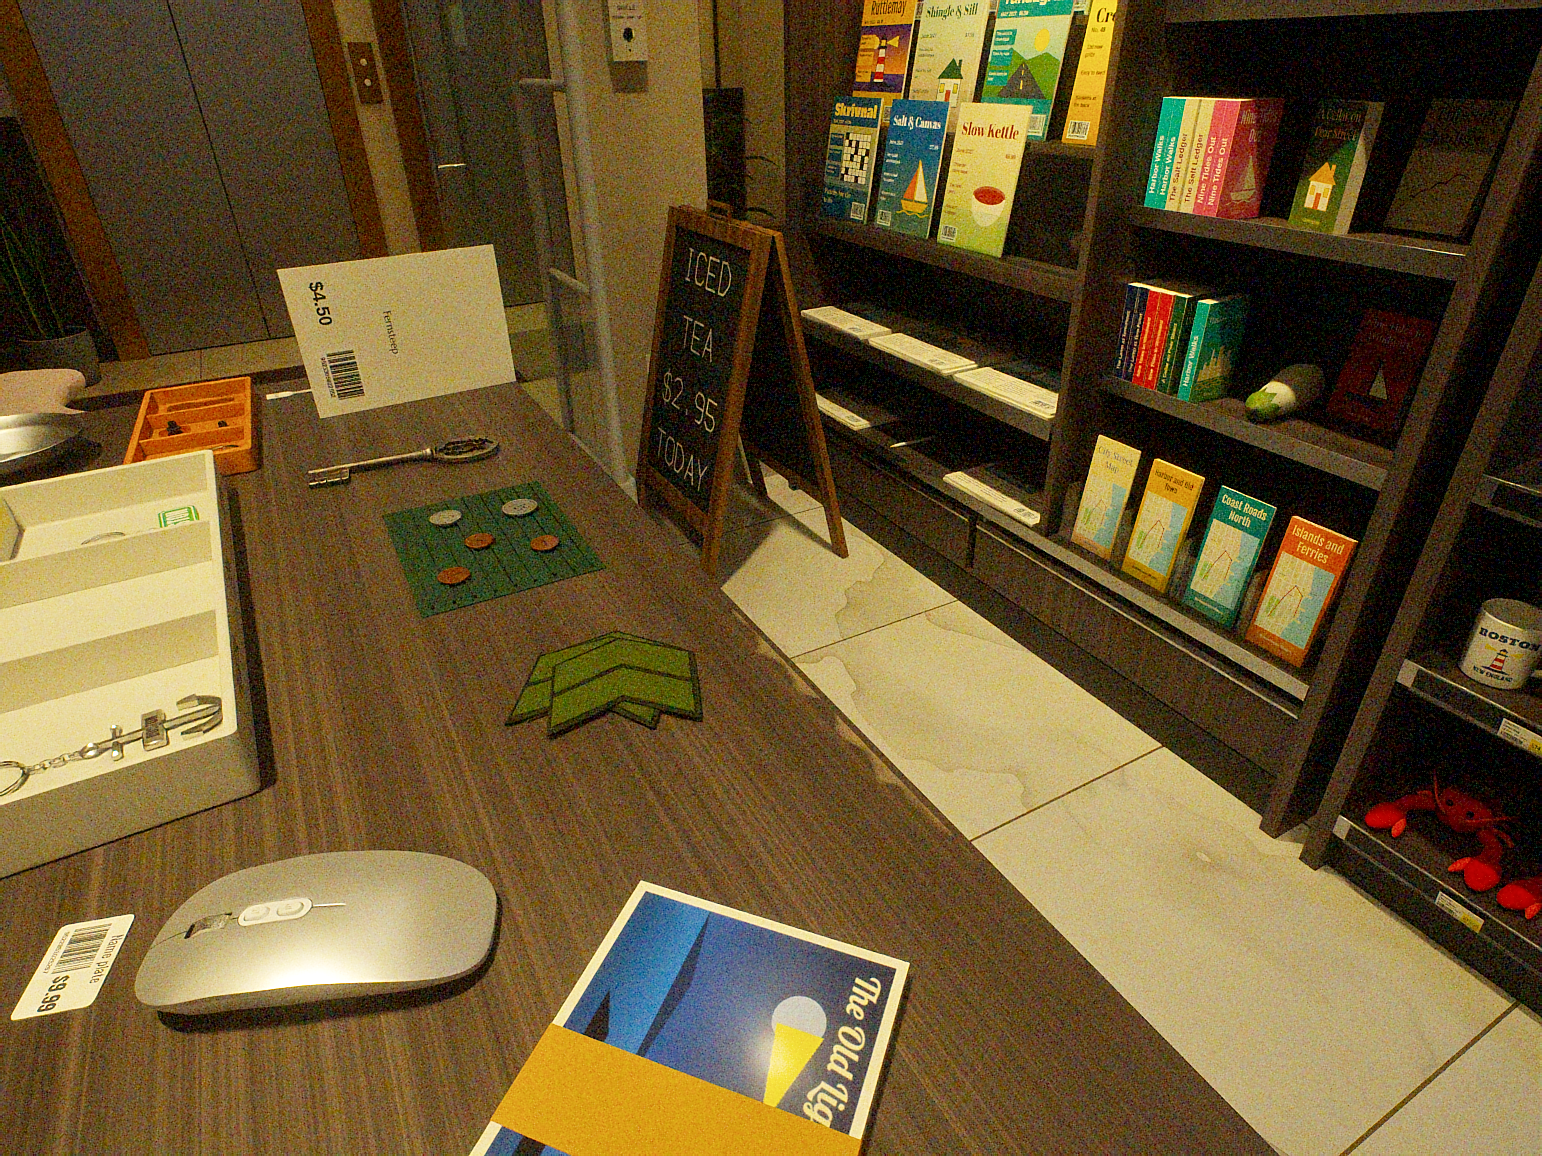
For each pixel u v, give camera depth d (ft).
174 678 1.479
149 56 12.044
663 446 7.742
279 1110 0.884
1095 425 5.741
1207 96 4.815
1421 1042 3.946
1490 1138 3.597
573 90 5.541
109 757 1.314
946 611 7.025
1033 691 6.136
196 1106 0.889
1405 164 4.467
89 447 2.423
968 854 1.147
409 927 0.996
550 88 5.897
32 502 1.952
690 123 7.341
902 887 1.104
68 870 1.152
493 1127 0.840
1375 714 4.242
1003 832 5.042
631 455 8.412
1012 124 5.702
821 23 7.069
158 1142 0.860
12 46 11.313
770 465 8.270
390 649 1.569
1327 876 4.736
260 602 1.713
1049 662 6.381
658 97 7.130
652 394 7.827
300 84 12.970
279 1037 0.950
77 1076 0.917
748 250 6.309
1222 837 4.981
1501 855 4.241
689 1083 0.872
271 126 13.018
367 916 0.994
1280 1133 3.628
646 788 1.261
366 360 2.585
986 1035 0.937
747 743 1.339
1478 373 3.727
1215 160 4.628
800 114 7.311
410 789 1.268
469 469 2.246
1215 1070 3.855
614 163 7.186
